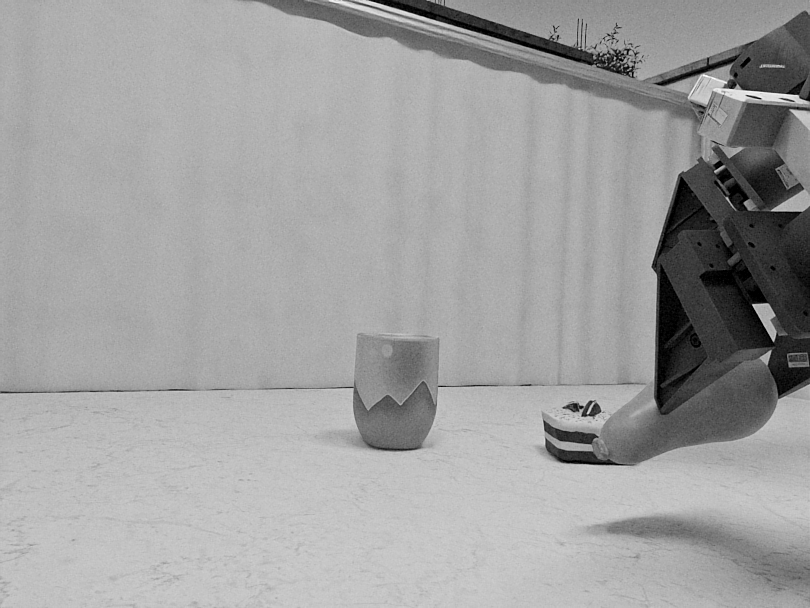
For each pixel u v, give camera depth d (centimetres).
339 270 108.1
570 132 131.3
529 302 127.8
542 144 128.5
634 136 140.3
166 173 95.4
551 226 128.8
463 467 56.8
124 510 41.1
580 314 132.2
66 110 89.0
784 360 41.5
